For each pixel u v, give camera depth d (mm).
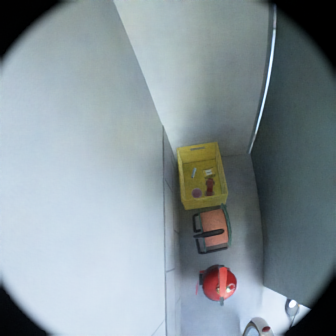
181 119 896
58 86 191
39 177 160
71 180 218
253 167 1118
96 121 295
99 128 305
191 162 1247
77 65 230
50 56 164
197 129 967
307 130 409
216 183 1142
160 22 438
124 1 351
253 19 383
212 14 398
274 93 602
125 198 388
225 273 485
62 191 197
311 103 352
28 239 129
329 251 276
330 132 289
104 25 309
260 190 985
